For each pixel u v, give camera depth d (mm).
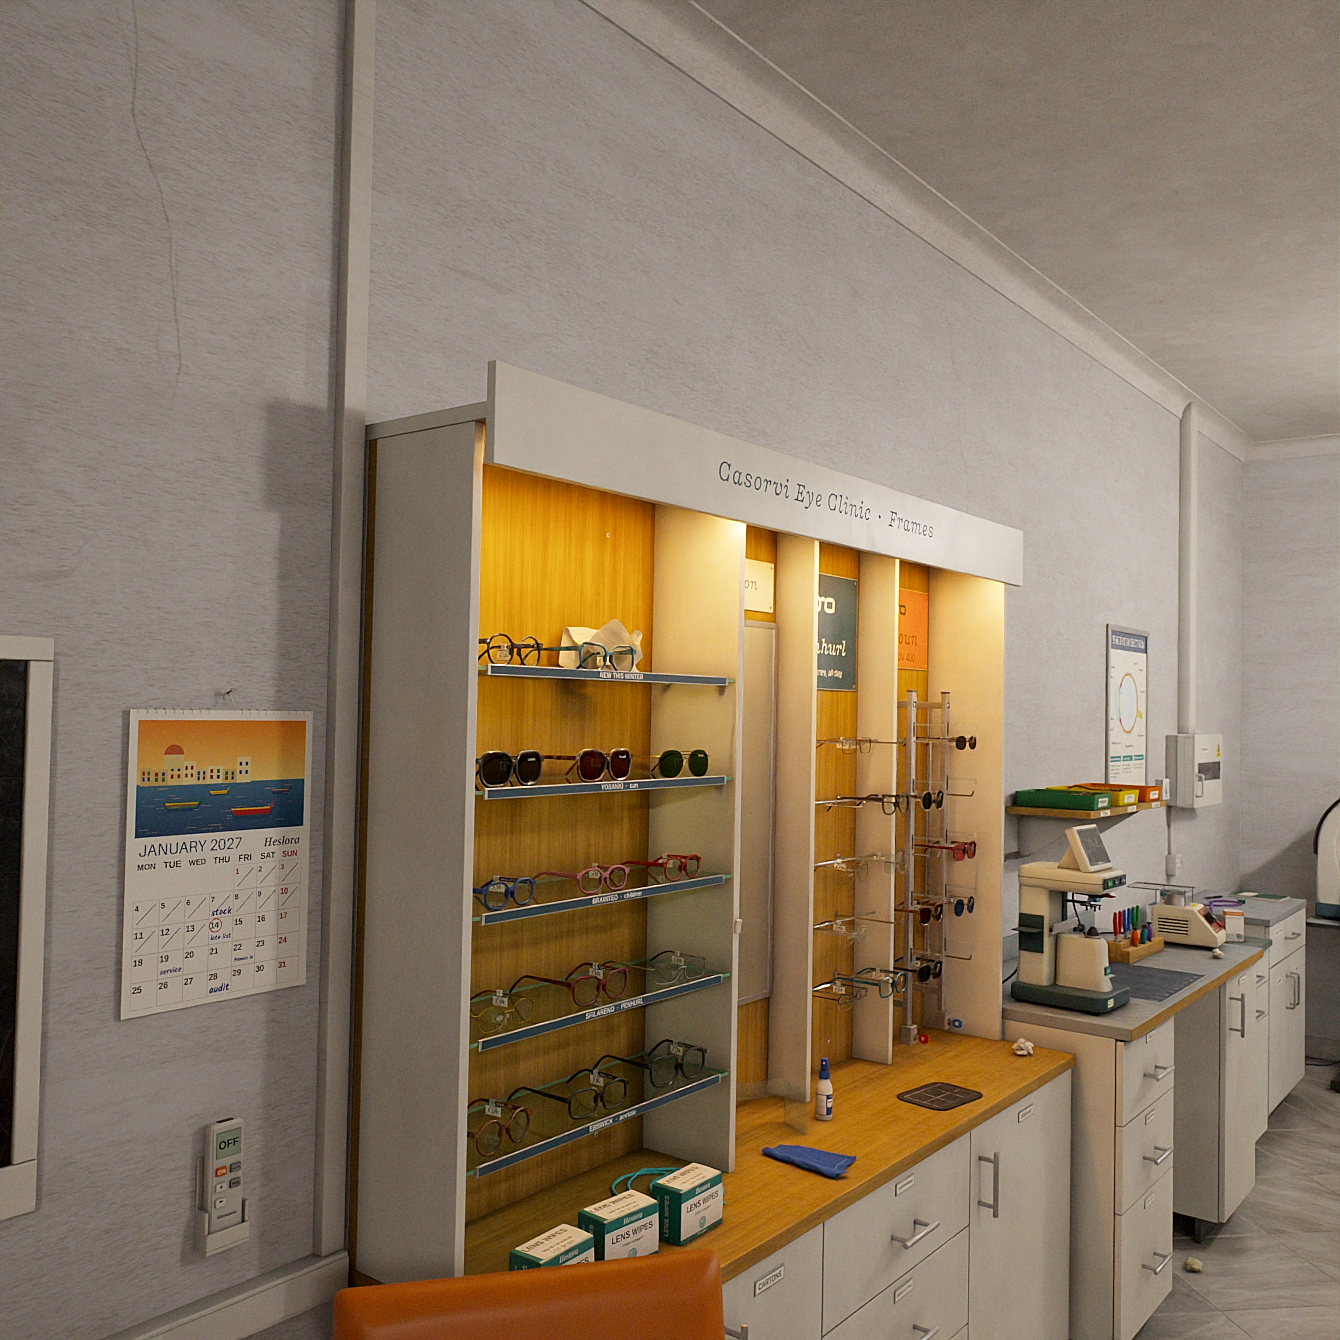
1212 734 5341
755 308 2739
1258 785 6176
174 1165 1636
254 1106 1732
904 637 3211
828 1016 2908
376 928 1818
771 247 2791
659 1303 1215
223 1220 1665
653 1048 2309
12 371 1473
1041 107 2811
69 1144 1526
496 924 2050
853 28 2501
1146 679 4965
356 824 1855
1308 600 6063
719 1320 1237
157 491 1619
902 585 3211
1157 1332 3270
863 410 3129
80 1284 1536
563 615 2181
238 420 1714
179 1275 1642
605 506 2272
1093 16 2441
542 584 2139
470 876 1715
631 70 2397
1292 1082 5140
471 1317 1165
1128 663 4790
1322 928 5479
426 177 1984
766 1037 2697
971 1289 2594
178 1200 1641
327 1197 1800
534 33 2182
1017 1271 2791
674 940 2323
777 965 2694
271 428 1756
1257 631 6202
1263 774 6163
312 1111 1809
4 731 1396
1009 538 3121
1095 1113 3049
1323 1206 4140
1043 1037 3137
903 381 3304
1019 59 2607
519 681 2094
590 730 2238
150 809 1601
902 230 3301
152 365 1614
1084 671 4416
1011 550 3131
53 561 1511
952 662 3284
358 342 1846
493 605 2046
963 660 3265
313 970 1811
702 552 2313
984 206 3365
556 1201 2089
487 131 2092
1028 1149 2844
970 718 3247
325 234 1829
